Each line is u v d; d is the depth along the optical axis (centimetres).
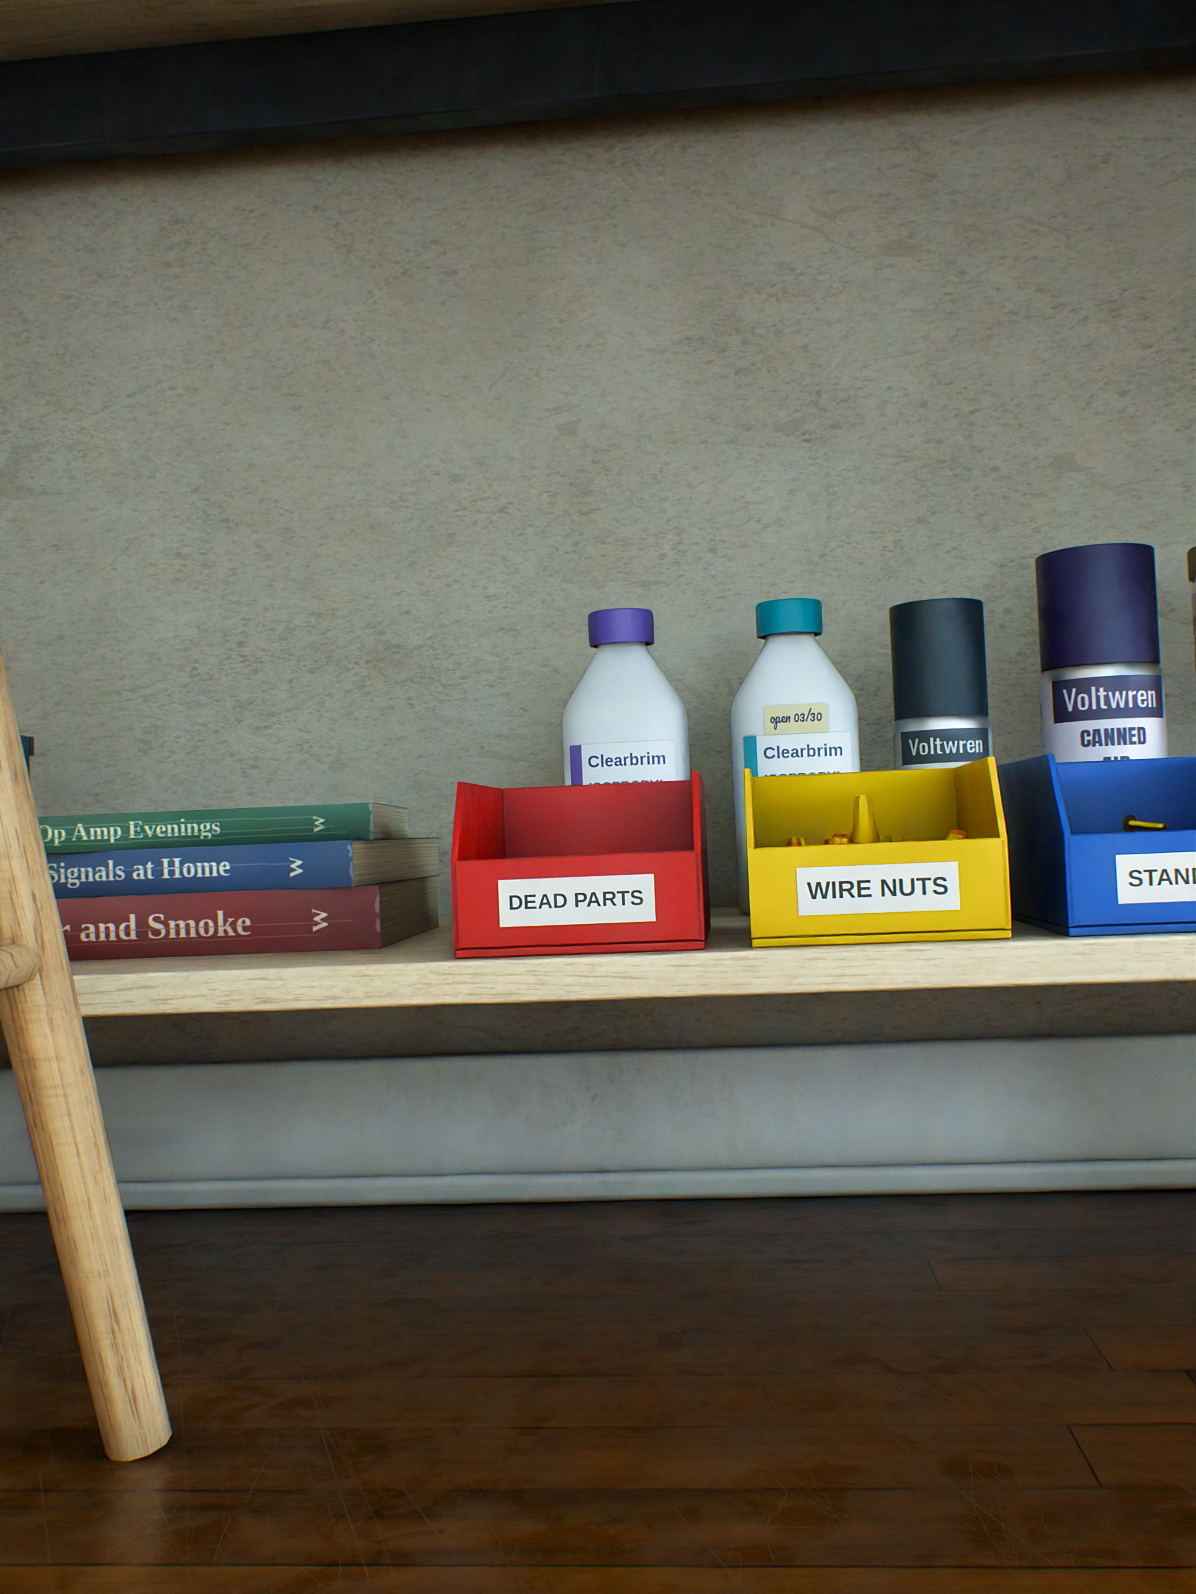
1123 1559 47.8
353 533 102.5
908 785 74.3
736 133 100.6
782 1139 97.3
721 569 100.1
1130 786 73.4
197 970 63.0
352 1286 81.1
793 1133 97.2
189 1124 101.1
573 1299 77.1
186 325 104.0
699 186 100.8
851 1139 96.9
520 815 76.2
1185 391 97.4
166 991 62.9
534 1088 98.9
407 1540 51.3
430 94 96.0
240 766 102.9
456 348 102.1
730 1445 58.0
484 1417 61.9
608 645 86.5
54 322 104.9
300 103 96.8
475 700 101.4
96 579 104.2
